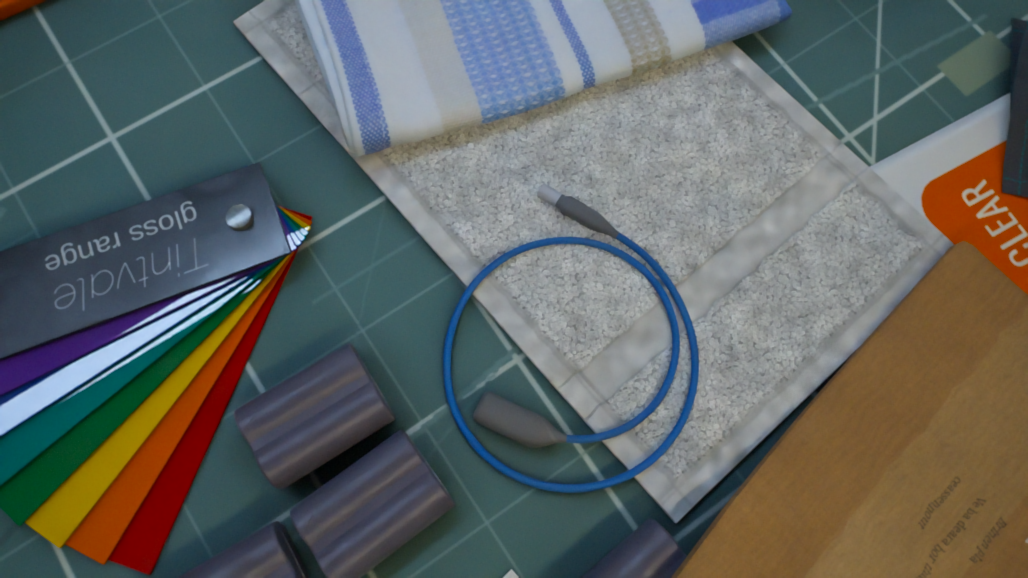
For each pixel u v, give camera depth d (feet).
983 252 1.150
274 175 1.161
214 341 1.062
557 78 1.153
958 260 1.117
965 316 1.097
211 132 1.181
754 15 1.199
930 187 1.181
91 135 1.174
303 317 1.095
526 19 1.177
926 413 1.058
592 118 1.189
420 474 0.976
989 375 1.076
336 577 0.933
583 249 1.122
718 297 1.105
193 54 1.222
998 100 1.231
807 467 1.016
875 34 1.265
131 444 1.017
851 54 1.252
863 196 1.159
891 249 1.133
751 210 1.148
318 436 0.980
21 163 1.157
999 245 1.154
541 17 1.184
